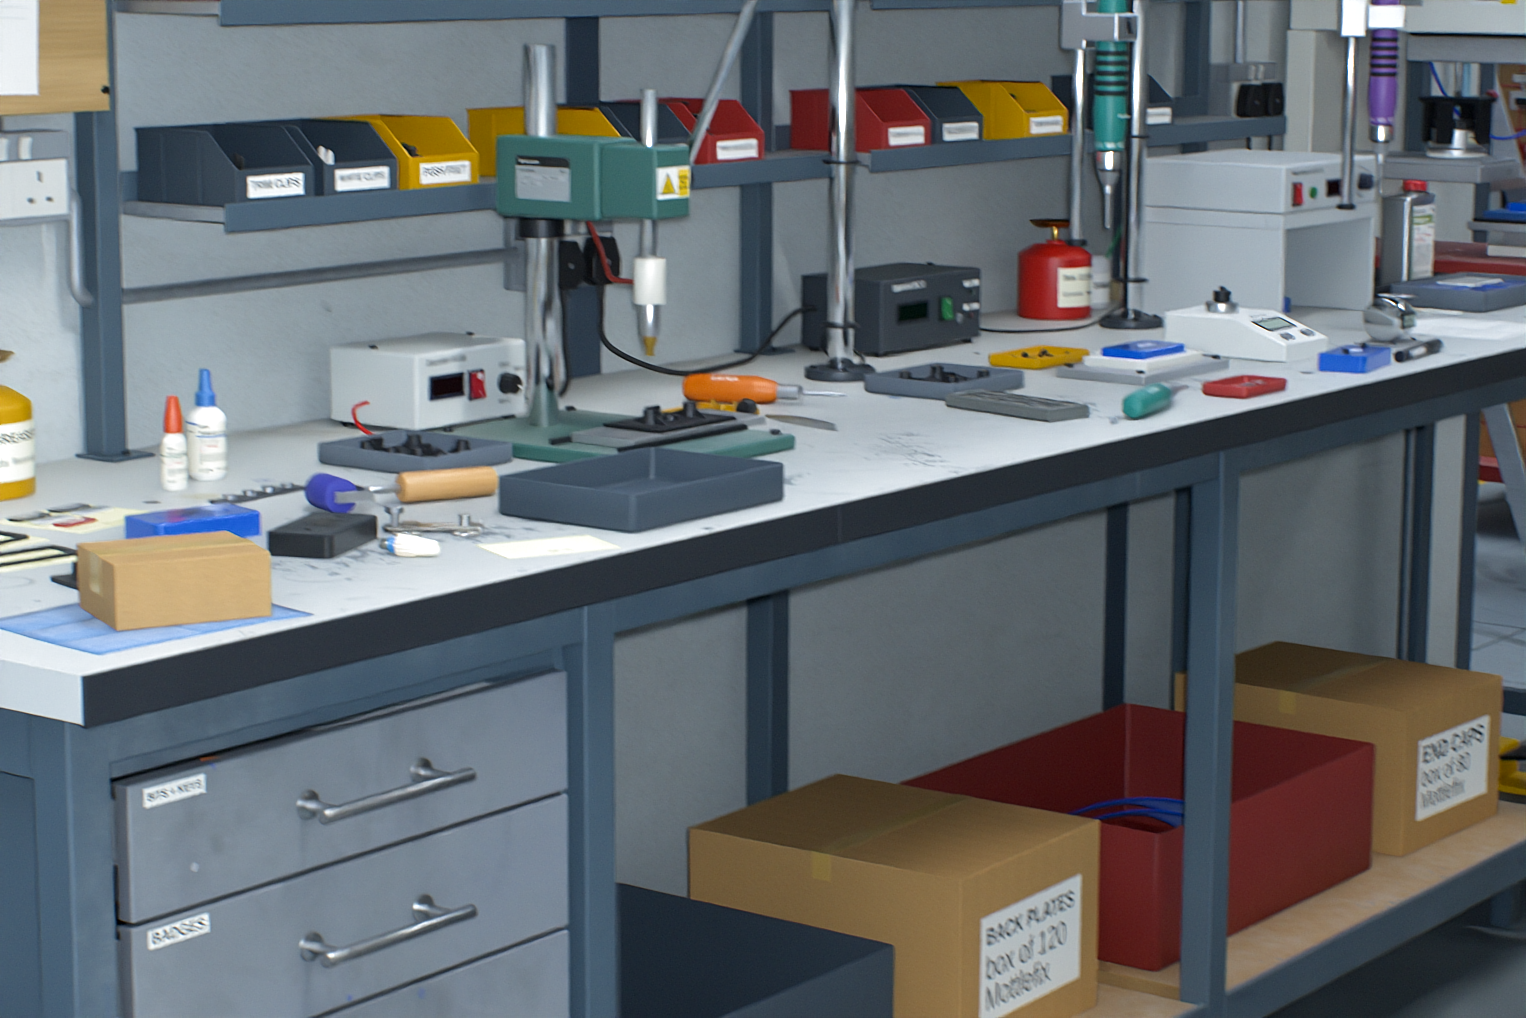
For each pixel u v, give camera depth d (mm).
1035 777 4321
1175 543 4916
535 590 2635
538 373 3304
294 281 3396
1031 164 4555
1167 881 3859
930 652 4481
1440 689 4449
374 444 3211
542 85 3255
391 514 2808
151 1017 2419
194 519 2752
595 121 3582
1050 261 4389
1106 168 3628
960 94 4134
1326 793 4170
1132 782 4507
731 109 3781
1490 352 4069
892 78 4264
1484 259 4912
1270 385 3681
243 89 3346
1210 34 4841
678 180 3189
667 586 2862
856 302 4000
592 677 2784
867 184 4245
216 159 3119
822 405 3586
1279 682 4488
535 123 3261
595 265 3716
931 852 3572
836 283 3781
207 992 2463
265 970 2510
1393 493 5579
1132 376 3759
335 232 3474
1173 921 3881
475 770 2682
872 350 3996
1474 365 4013
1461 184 5665
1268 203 4302
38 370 3169
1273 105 4952
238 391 3385
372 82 3495
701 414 3283
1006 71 4479
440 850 2657
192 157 3138
